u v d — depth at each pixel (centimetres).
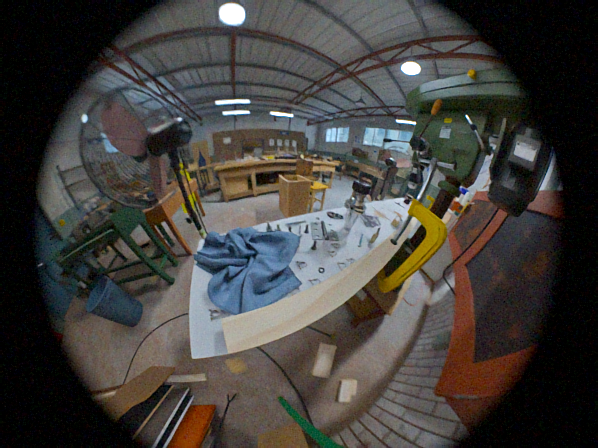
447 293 40.3
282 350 44.6
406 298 67.0
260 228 30.0
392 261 47.4
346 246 27.0
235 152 334.9
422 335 33.9
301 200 140.8
